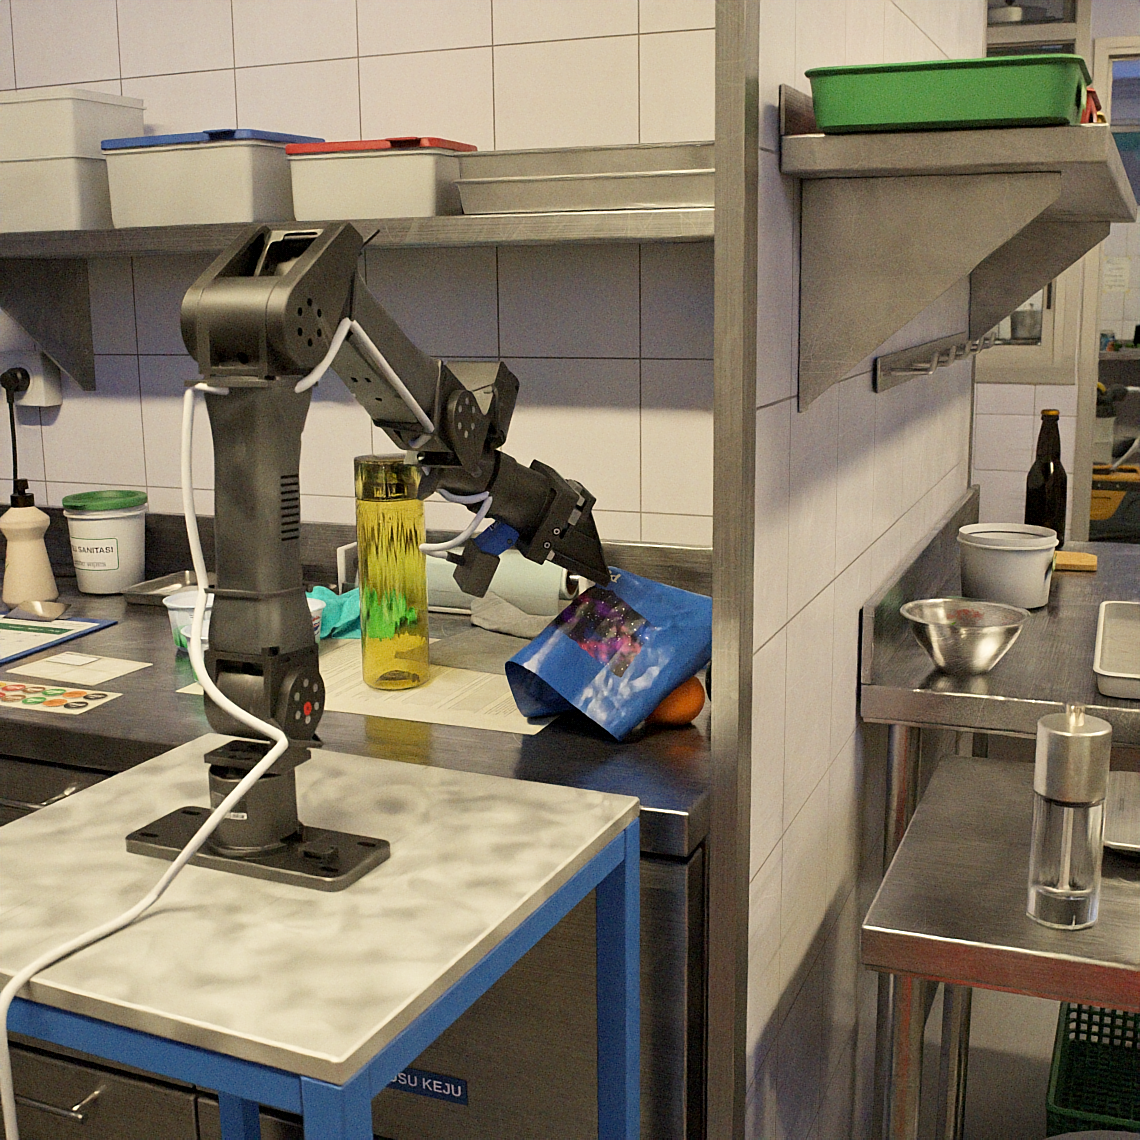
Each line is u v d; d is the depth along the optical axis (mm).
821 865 1479
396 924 908
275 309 941
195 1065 796
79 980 836
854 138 1111
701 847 1221
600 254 1822
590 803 1114
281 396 963
